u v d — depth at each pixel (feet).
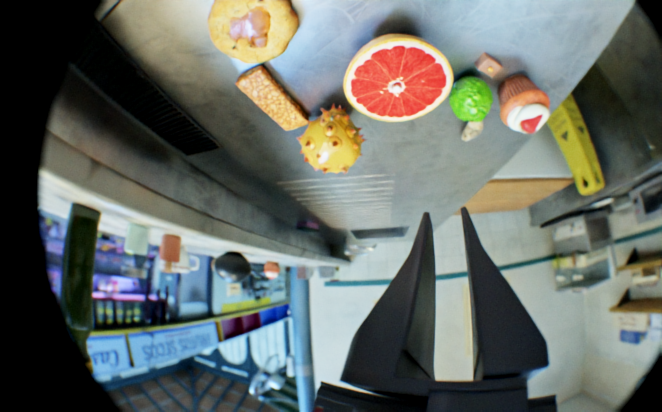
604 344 3.197
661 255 2.033
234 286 2.521
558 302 4.660
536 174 3.050
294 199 2.220
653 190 2.001
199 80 0.706
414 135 1.255
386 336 0.219
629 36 1.444
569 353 4.000
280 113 0.939
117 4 0.249
